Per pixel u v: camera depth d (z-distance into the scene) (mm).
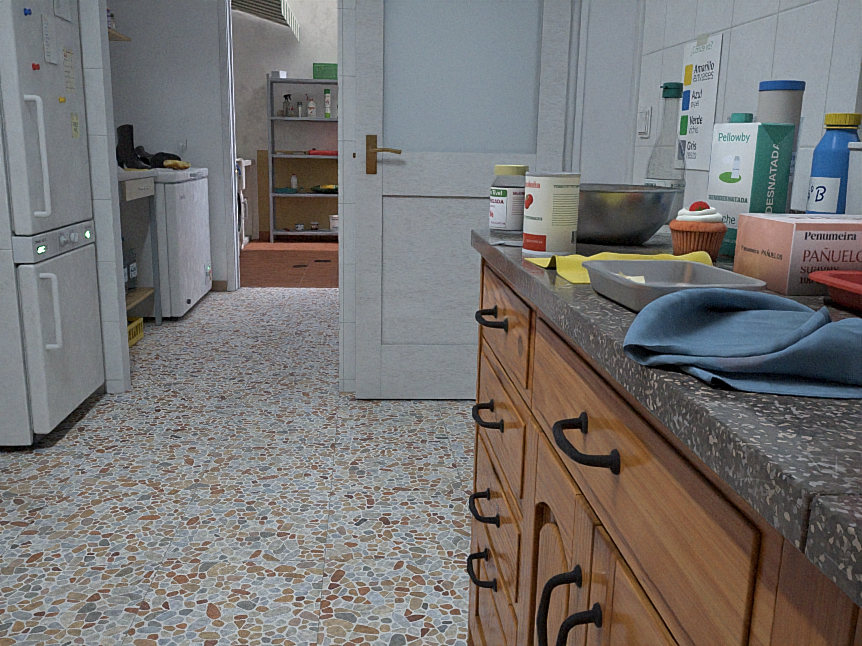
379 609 1827
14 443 2665
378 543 2130
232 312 4966
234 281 5660
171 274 4583
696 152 1883
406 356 3282
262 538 2143
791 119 1184
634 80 2282
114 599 1844
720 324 582
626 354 541
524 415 1056
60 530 2162
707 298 584
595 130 3166
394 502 2376
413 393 3319
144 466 2597
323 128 8526
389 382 3303
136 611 1799
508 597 1165
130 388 3407
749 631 442
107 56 3119
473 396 3335
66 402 2823
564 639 707
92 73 3061
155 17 5243
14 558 2013
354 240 3290
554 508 875
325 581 1939
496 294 1254
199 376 3603
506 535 1163
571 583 803
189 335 4356
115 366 3321
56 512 2265
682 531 525
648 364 535
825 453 388
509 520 1140
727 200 1108
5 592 1862
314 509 2319
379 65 3022
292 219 8709
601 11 3067
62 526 2184
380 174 3112
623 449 644
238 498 2380
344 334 3375
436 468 2634
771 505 374
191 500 2360
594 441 724
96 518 2235
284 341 4271
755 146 1052
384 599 1868
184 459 2662
